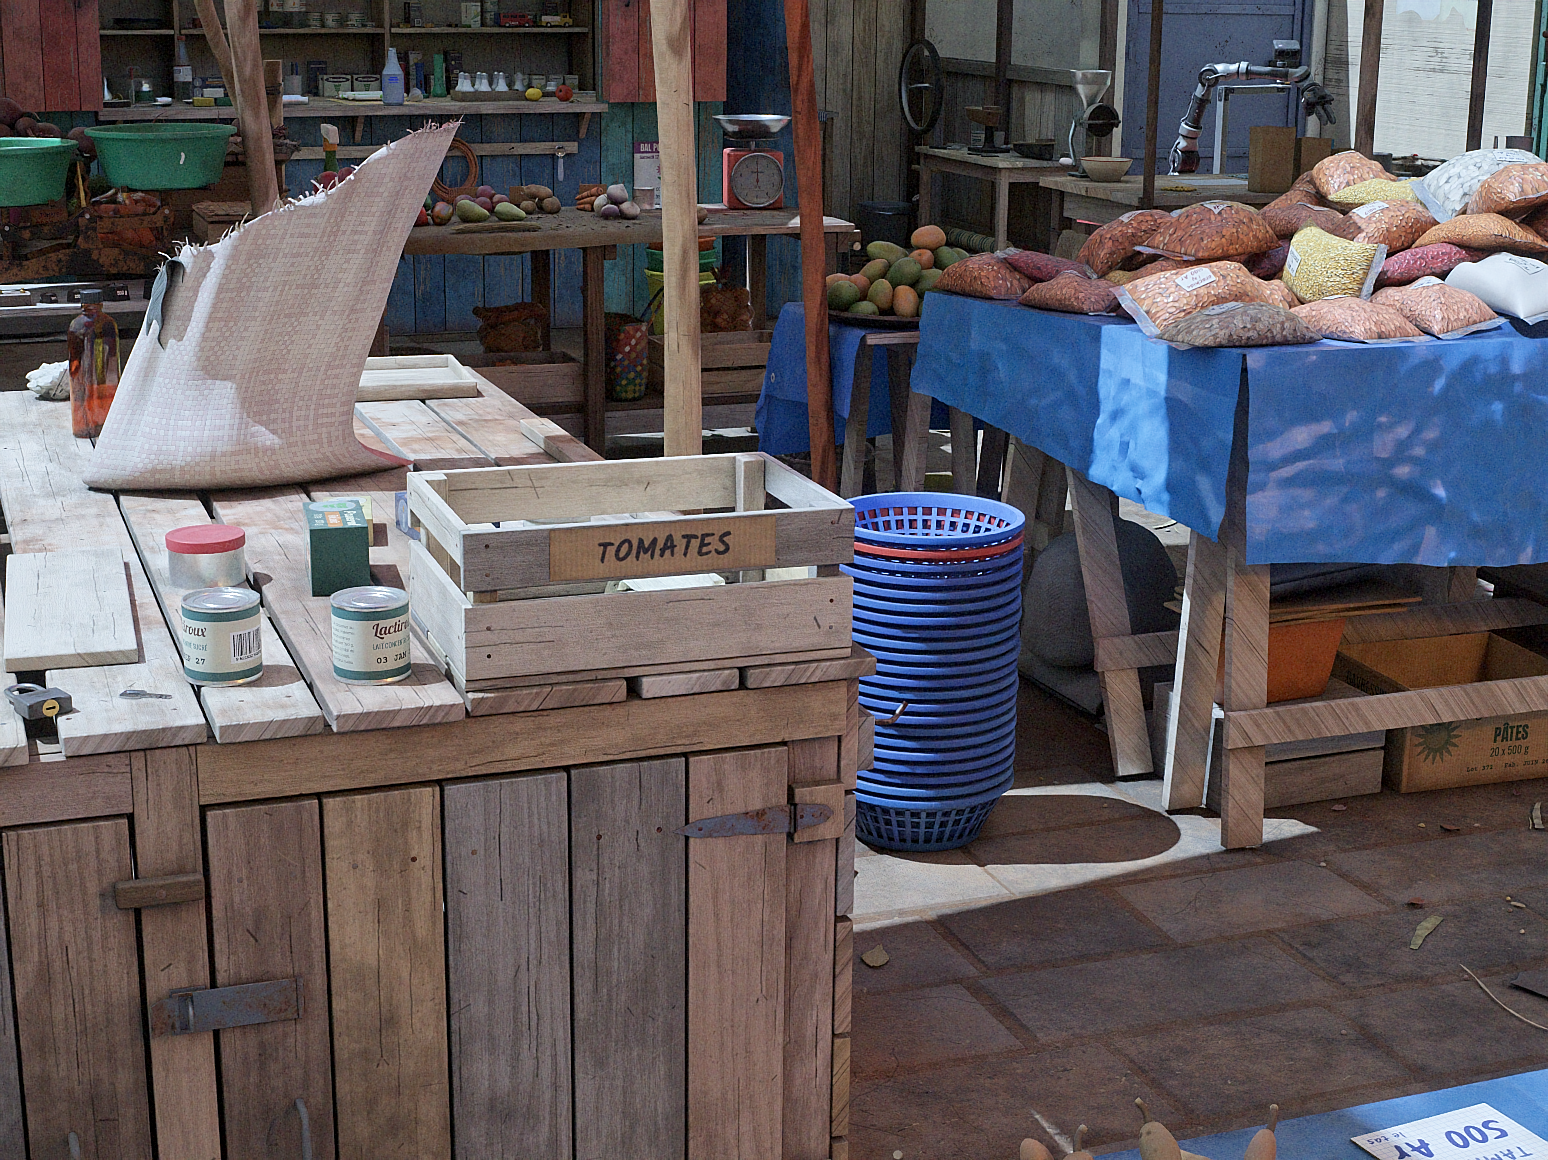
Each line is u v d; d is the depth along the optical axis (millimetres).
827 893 2426
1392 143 10058
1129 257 4505
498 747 2235
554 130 9110
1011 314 4377
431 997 2276
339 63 10776
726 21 9049
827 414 4875
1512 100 9272
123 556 2701
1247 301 3926
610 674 2260
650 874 2327
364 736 2184
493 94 9112
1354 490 3714
